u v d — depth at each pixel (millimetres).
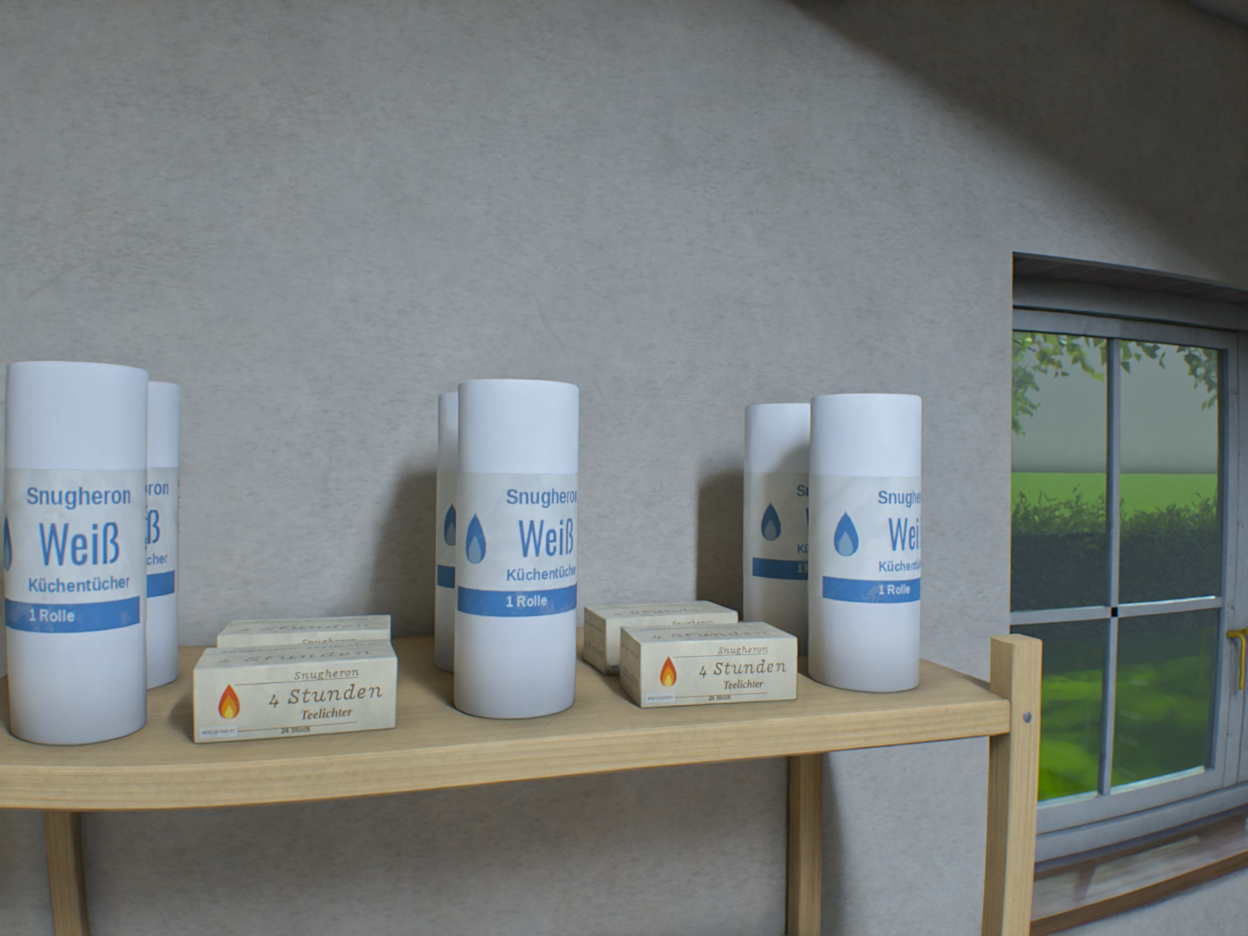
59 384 650
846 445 872
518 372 1162
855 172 1313
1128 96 1478
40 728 645
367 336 1105
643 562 1213
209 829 1049
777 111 1275
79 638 655
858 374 1314
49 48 992
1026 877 844
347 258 1099
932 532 1352
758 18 1267
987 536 1382
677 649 802
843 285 1307
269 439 1071
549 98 1175
